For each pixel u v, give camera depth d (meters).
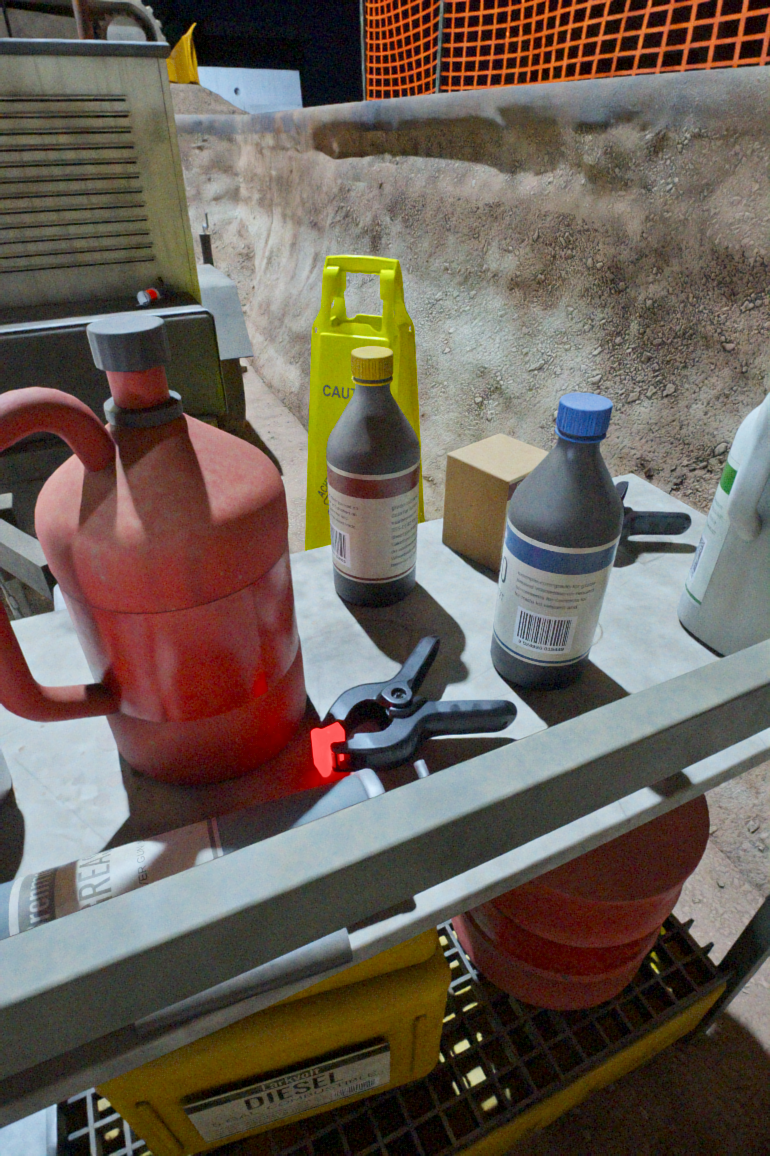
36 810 0.433
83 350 1.649
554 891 0.653
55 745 0.479
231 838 0.355
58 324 1.612
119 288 1.898
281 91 10.349
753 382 1.419
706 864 1.264
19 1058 0.221
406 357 1.680
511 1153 0.896
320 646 0.572
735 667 0.336
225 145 4.408
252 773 0.460
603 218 1.707
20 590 1.587
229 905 0.231
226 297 2.473
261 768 0.463
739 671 0.333
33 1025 0.214
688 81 1.388
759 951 0.812
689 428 1.558
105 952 0.217
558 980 0.758
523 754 0.289
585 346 1.867
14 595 1.577
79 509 0.338
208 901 0.232
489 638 0.583
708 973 0.858
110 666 0.387
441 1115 0.723
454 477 0.659
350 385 1.639
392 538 0.573
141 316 0.345
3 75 1.533
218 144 4.387
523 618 0.489
